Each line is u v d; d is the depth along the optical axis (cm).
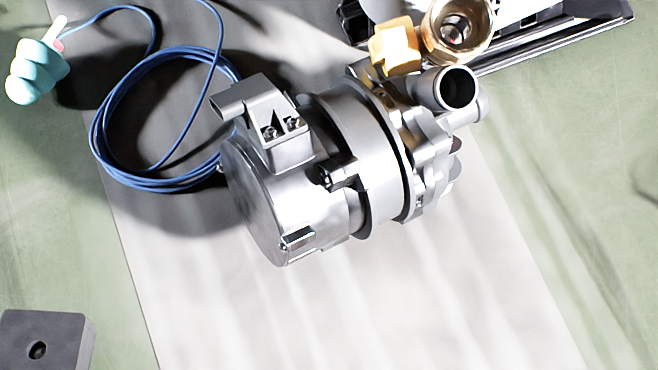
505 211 54.7
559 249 53.8
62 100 58.3
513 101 57.5
